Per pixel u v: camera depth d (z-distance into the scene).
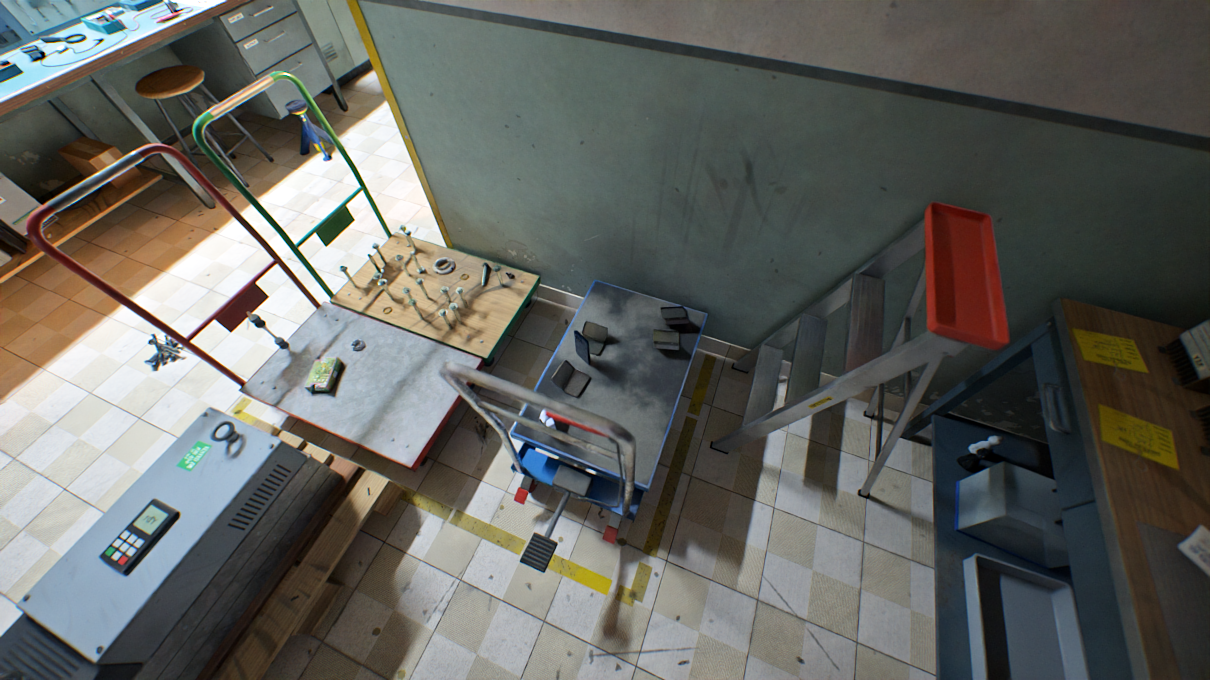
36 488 1.610
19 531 1.524
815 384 1.335
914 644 1.338
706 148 1.221
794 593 1.417
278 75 1.480
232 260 2.274
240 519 1.166
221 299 2.125
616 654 1.328
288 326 2.031
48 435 1.728
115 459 1.673
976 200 1.060
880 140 1.039
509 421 1.761
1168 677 0.661
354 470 1.505
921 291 1.228
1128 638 0.707
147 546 1.055
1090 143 0.893
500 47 1.218
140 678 1.032
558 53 1.170
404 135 1.623
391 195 2.569
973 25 0.825
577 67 1.180
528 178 1.559
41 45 1.936
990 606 1.206
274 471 1.222
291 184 2.632
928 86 0.924
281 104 2.654
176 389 1.845
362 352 1.730
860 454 1.679
